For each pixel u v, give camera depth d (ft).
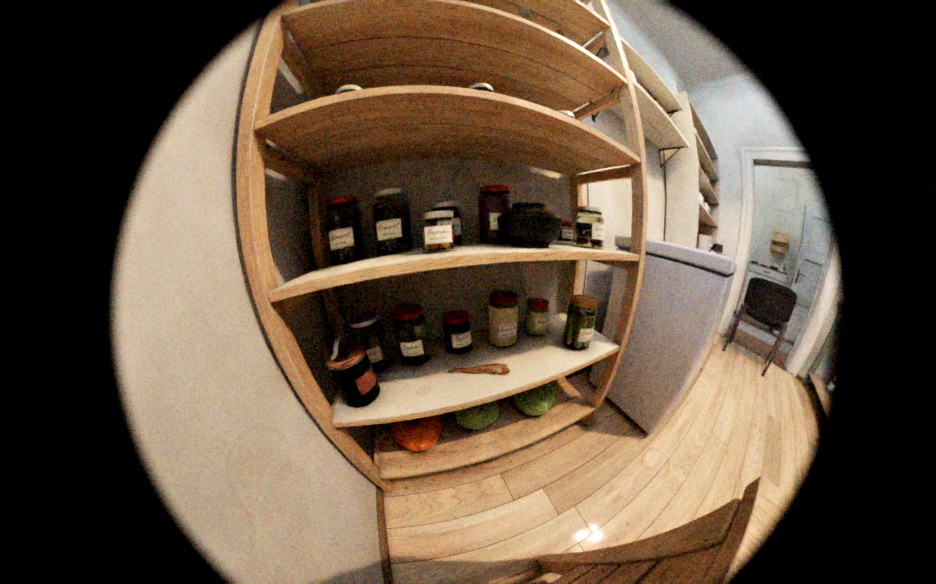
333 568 0.368
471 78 1.084
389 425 2.267
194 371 0.244
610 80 0.766
